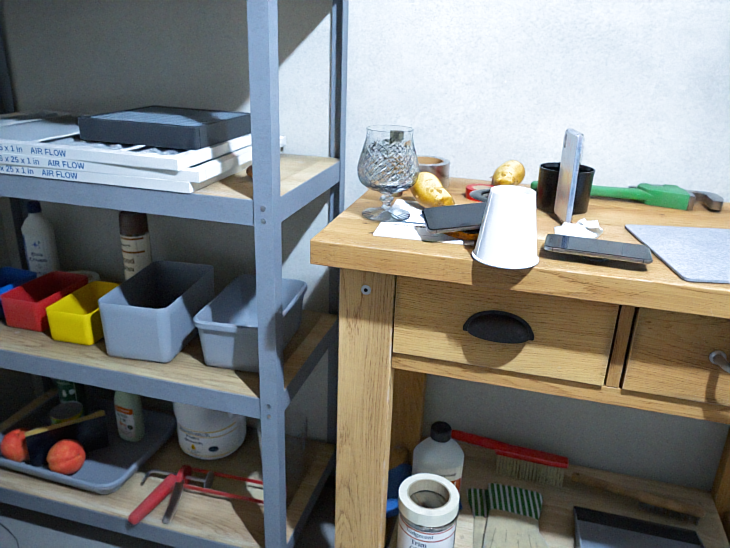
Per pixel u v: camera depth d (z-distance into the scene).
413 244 0.885
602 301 0.807
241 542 1.311
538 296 0.878
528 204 0.787
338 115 1.325
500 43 1.203
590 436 1.442
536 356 0.910
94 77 1.463
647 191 1.134
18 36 1.479
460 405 1.506
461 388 1.489
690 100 1.150
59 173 1.087
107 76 1.453
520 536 1.215
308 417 1.642
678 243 0.914
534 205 0.797
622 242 0.861
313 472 1.525
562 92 1.203
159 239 1.573
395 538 1.232
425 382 1.471
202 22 1.346
